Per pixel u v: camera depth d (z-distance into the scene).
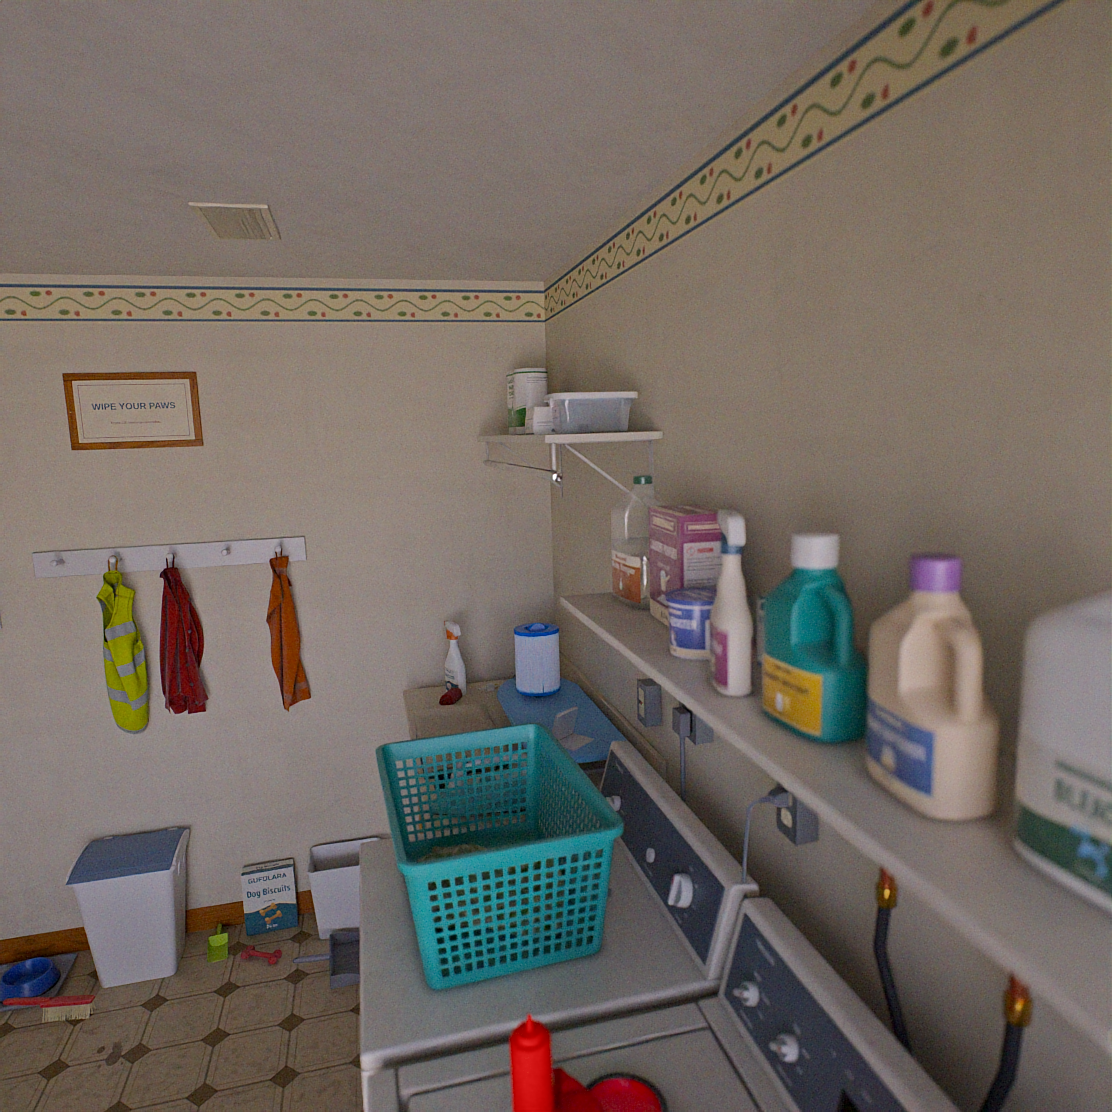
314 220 2.102
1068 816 0.664
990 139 0.920
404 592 3.091
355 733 3.120
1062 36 0.821
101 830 2.935
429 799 1.840
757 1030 1.218
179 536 2.863
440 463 3.057
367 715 3.122
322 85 1.301
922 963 1.138
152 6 1.050
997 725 0.784
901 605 0.842
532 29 1.141
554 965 1.434
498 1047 1.247
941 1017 1.106
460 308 2.996
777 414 1.427
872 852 0.763
